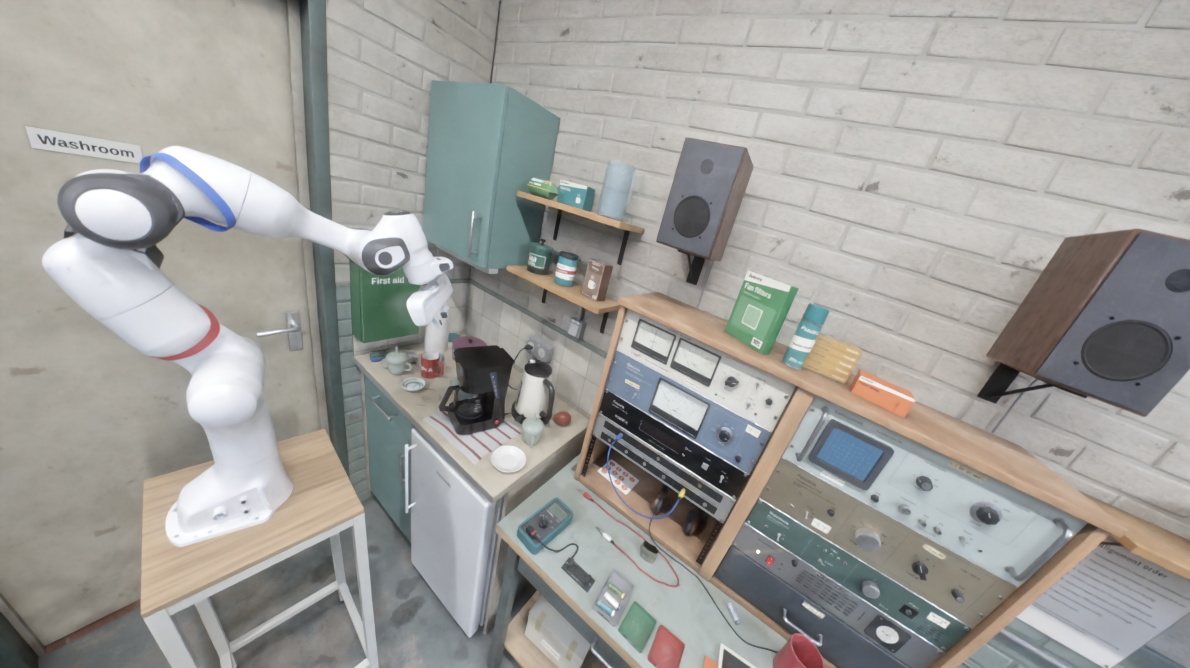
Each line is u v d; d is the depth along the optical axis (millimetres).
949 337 772
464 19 1244
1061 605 730
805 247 911
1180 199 547
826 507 736
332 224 756
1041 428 706
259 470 704
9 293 695
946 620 640
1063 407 682
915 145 744
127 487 983
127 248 443
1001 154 668
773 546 822
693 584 918
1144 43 537
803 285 932
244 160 953
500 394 1181
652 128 1085
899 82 737
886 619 701
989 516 565
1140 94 551
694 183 825
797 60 838
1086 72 584
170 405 1007
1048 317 564
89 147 718
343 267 1232
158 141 803
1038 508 537
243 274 1049
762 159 929
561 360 1496
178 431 1046
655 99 1064
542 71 1280
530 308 1555
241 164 950
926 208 756
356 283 1236
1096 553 684
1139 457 629
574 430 1366
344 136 1080
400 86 1159
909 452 631
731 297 1049
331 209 1119
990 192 689
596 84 1164
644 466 1000
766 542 830
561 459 1308
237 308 1068
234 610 1171
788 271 946
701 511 1157
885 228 804
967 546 603
